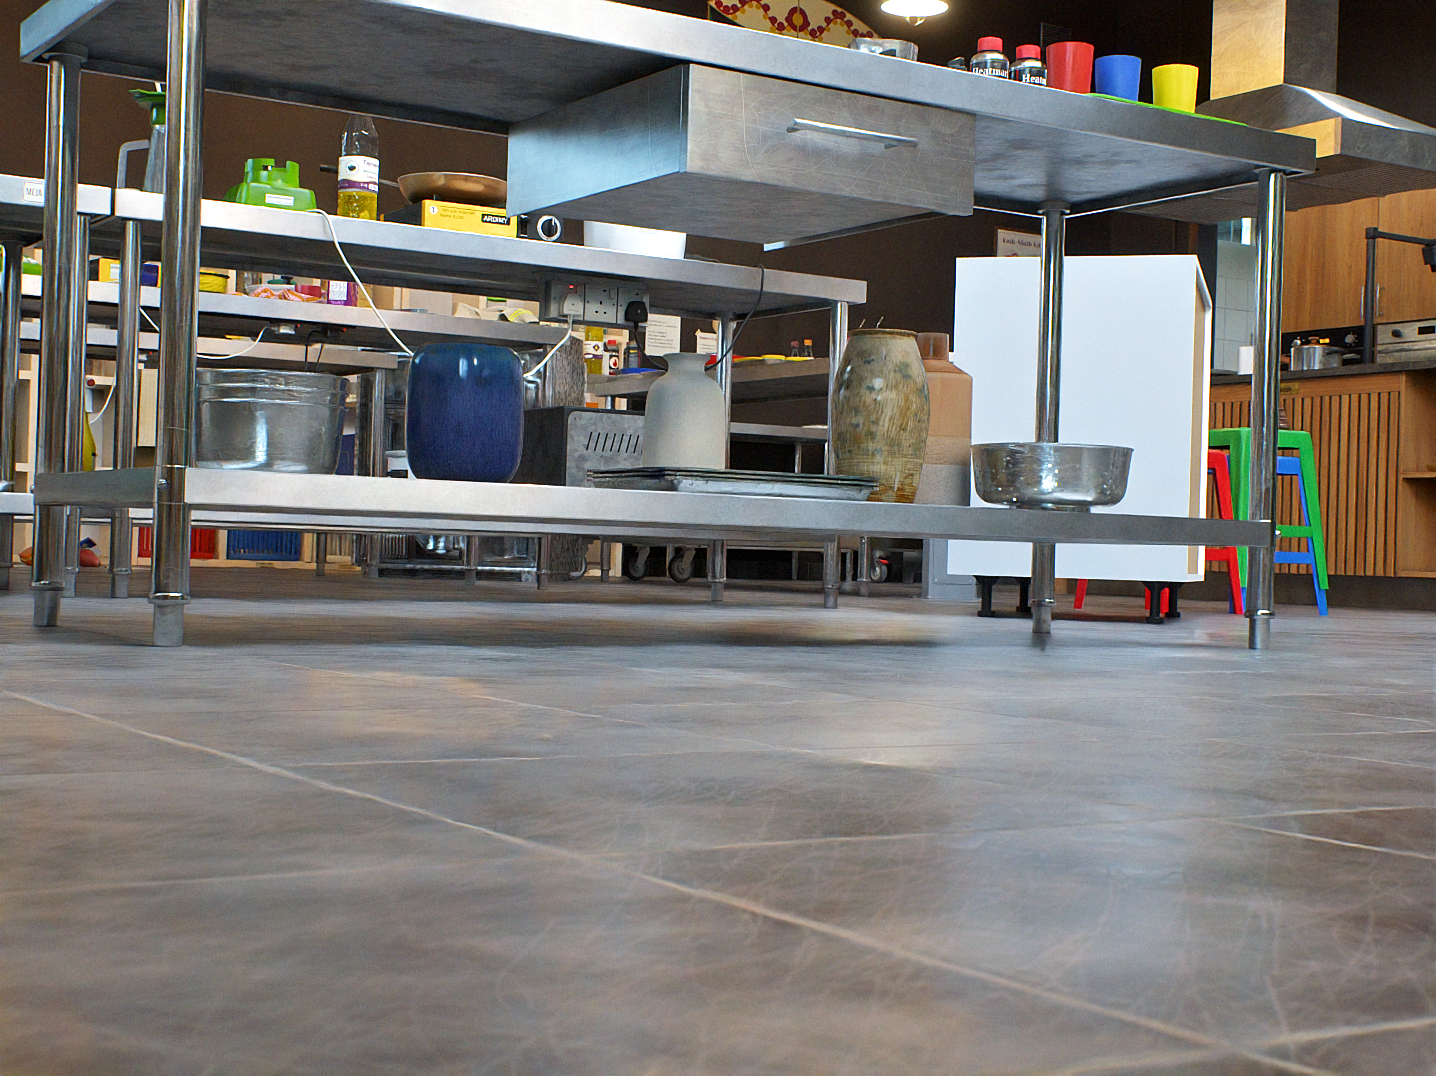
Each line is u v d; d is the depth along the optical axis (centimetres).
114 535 405.7
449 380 277.4
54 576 270.4
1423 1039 53.6
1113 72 321.2
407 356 780.4
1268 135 316.7
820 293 493.0
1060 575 451.1
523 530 453.2
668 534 473.4
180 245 227.8
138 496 233.1
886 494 318.3
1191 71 326.4
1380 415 758.9
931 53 1186.6
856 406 317.7
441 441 277.5
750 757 122.6
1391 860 87.0
